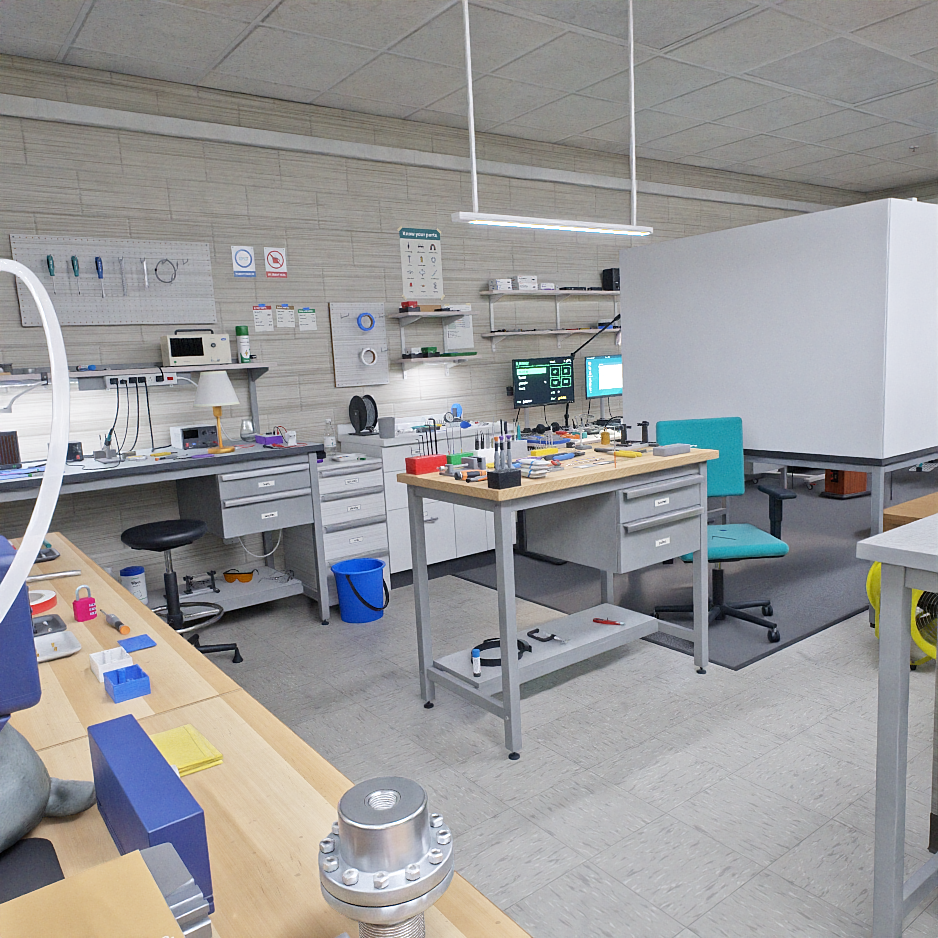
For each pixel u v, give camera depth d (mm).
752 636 3386
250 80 3874
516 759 2463
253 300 4192
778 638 3291
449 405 5029
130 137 3759
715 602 3491
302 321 4370
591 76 4076
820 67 4169
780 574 4255
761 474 6620
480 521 4619
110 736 700
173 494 4030
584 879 1893
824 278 3363
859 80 4419
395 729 2709
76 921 432
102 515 3834
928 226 3312
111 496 3851
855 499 6093
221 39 3378
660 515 2781
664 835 2046
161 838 558
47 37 3275
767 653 3188
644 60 3907
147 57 3531
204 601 3726
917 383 3385
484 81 4064
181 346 3744
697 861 1937
